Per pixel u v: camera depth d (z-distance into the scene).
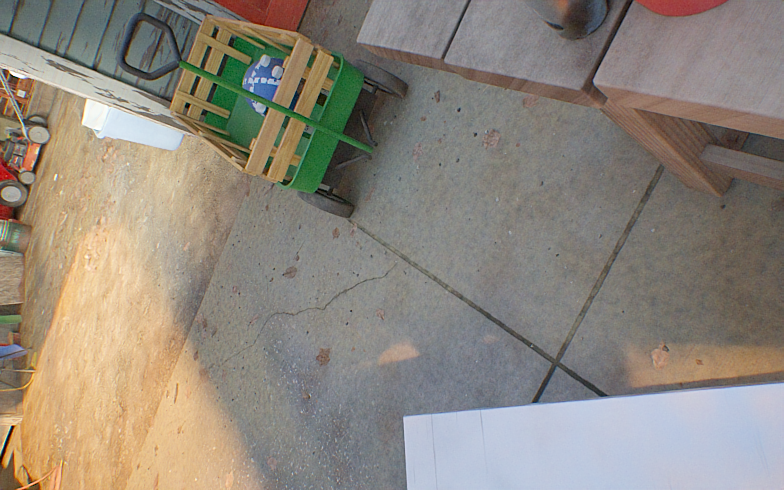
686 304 0.992
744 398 0.291
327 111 1.499
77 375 3.764
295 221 2.076
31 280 5.856
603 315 1.102
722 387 0.300
